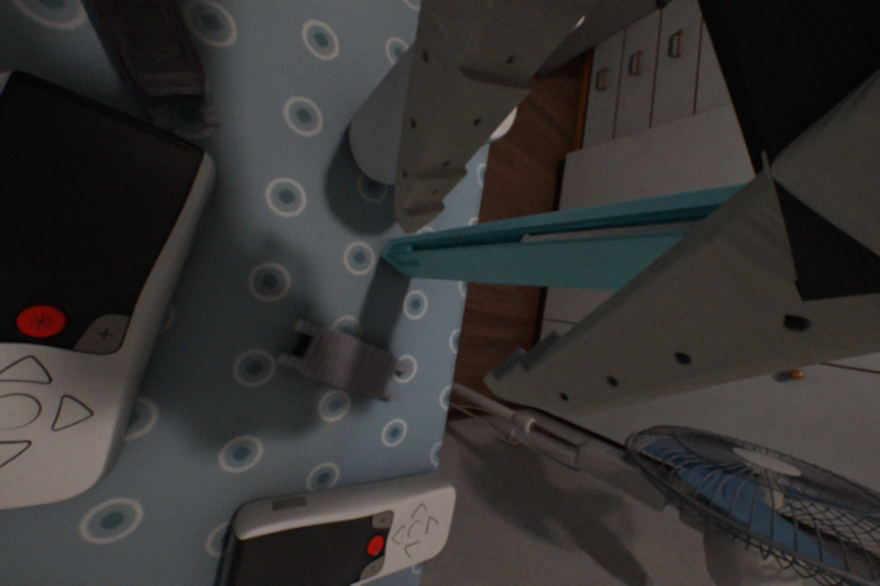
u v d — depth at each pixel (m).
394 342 0.172
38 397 0.078
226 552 0.125
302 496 0.138
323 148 0.139
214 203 0.115
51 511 0.092
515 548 0.624
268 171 0.126
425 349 0.186
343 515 0.137
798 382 0.866
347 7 0.140
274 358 0.133
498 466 0.968
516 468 0.972
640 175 1.340
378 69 0.153
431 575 0.528
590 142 1.730
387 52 0.155
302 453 0.143
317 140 0.137
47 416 0.079
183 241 0.096
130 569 0.106
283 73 0.126
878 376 0.750
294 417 0.140
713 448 0.464
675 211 0.057
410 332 0.178
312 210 0.139
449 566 0.553
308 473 0.146
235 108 0.117
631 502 0.863
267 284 0.129
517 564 0.582
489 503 0.767
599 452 0.602
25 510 0.089
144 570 0.108
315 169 0.138
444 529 0.179
